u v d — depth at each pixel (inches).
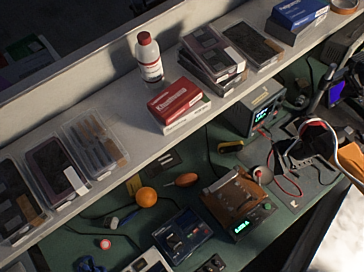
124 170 29.44
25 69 32.58
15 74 32.32
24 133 32.55
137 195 42.07
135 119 32.39
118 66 34.44
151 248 40.11
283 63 34.75
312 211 71.30
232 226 39.62
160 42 36.03
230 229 39.45
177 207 43.13
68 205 28.07
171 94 30.48
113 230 42.72
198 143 48.73
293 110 50.41
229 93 32.94
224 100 32.75
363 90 36.98
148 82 33.34
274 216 41.98
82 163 30.18
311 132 32.99
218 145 45.96
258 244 40.30
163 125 30.12
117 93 34.39
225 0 38.16
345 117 48.25
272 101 43.11
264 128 47.81
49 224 27.29
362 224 41.91
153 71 31.82
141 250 40.54
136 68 36.12
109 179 29.08
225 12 39.78
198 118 31.83
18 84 29.29
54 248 42.09
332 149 29.96
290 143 37.41
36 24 114.01
